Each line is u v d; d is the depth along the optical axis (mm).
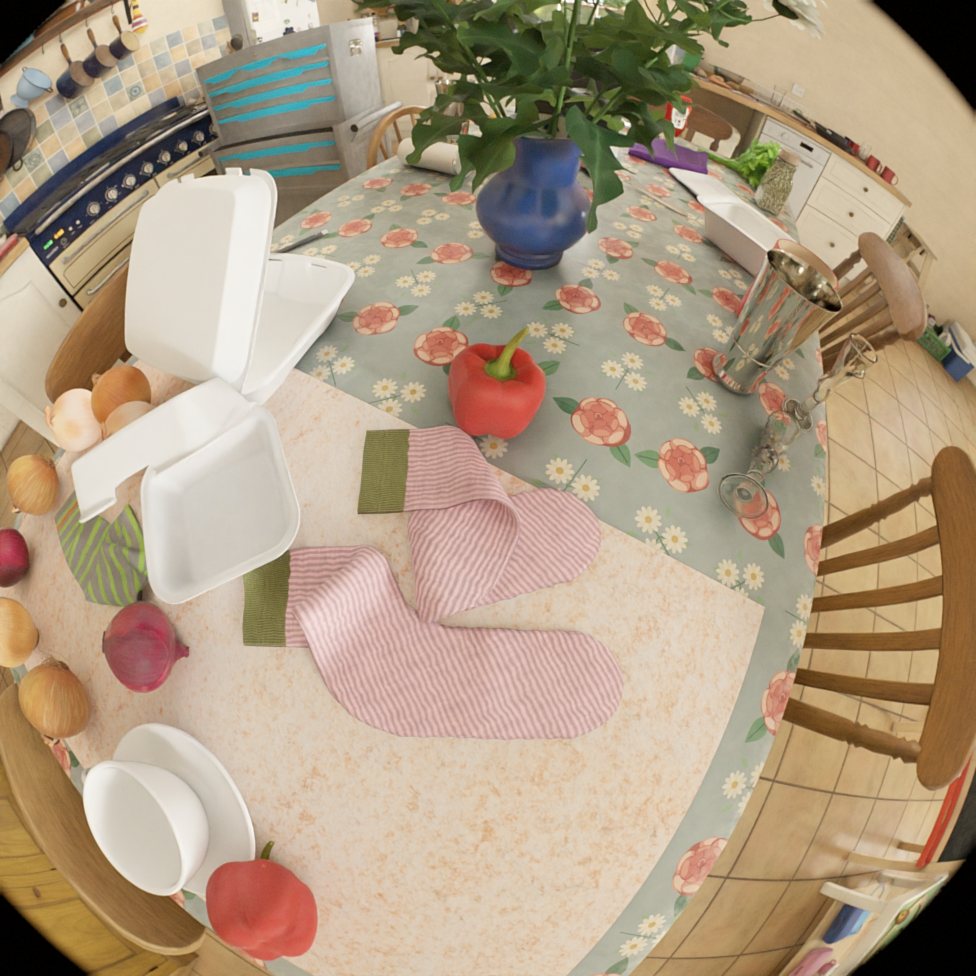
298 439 346
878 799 591
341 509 316
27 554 271
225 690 249
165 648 224
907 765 613
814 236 1601
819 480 325
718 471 331
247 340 278
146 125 957
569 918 170
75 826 167
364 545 292
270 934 115
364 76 820
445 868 195
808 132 1091
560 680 254
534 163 318
